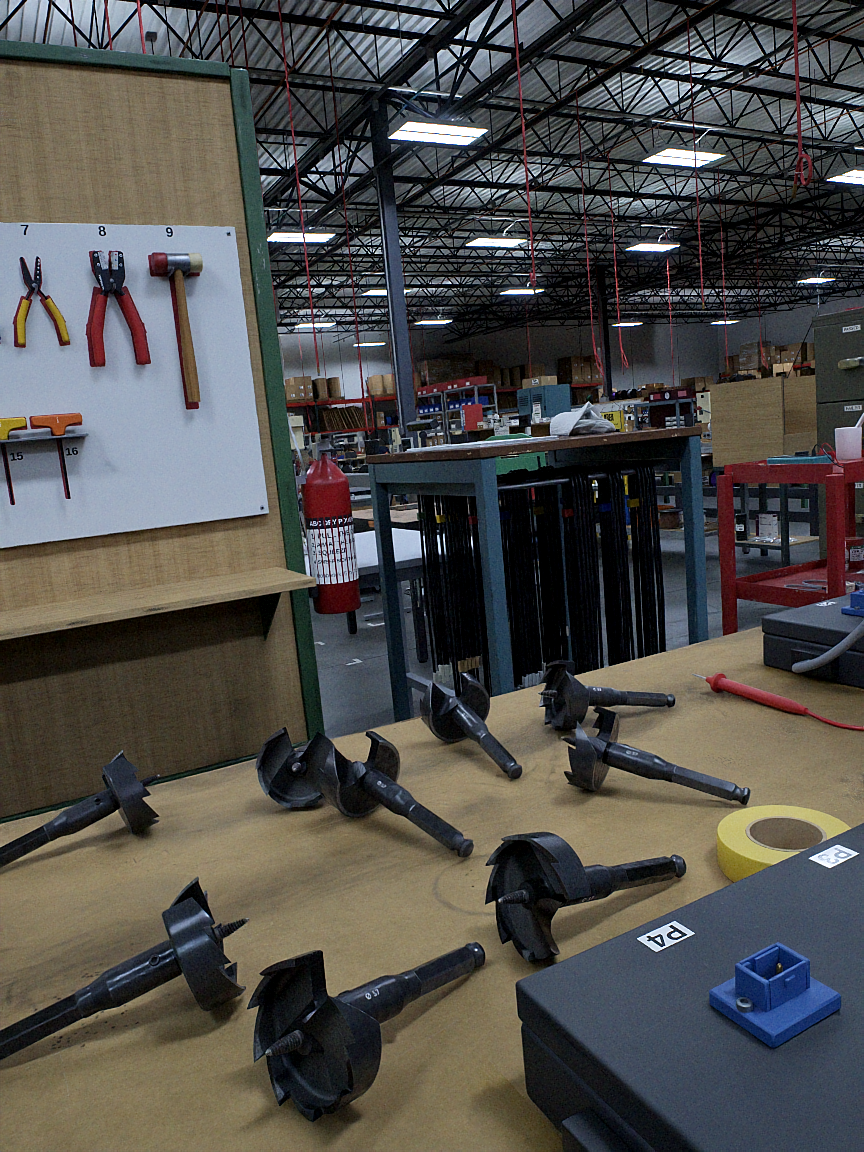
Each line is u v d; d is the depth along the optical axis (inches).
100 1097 13.23
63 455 63.43
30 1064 14.12
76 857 21.75
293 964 12.75
